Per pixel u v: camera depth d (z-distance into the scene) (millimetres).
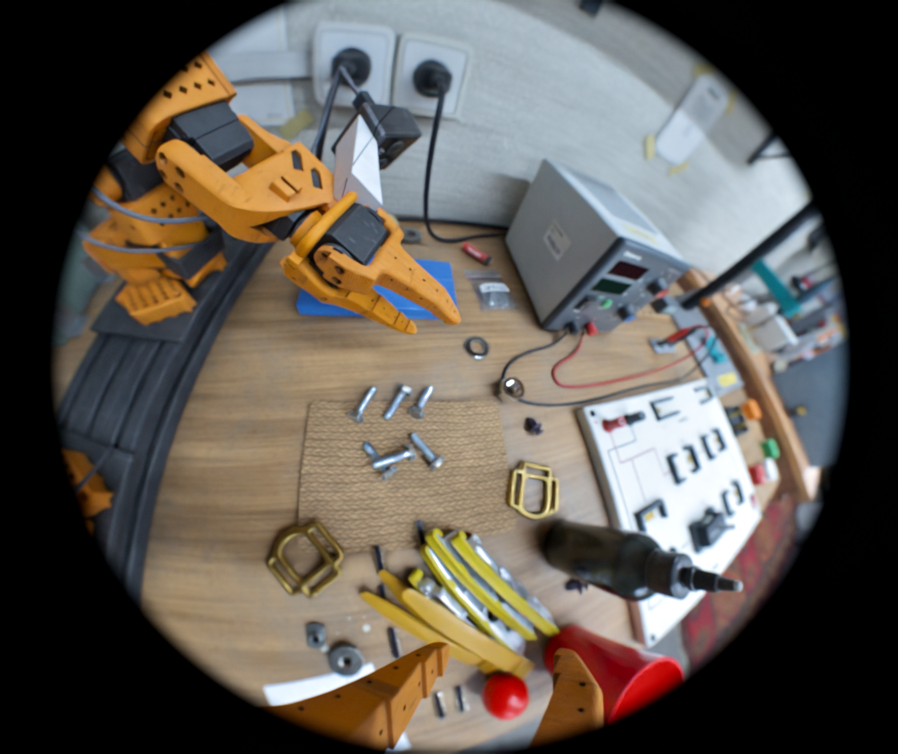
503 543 175
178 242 115
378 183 108
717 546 188
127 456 98
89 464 81
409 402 213
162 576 97
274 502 152
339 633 118
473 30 155
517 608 135
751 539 1124
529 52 177
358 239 105
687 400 293
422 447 188
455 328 271
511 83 211
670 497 210
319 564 139
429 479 185
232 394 179
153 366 134
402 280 120
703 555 181
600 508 206
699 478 231
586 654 105
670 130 248
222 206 74
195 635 85
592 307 260
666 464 230
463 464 197
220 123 64
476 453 204
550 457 222
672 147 274
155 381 130
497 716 86
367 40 134
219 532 129
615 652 95
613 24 136
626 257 188
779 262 600
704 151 273
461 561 149
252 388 187
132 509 100
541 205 276
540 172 268
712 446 263
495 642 118
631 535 119
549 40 163
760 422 365
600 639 115
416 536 162
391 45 143
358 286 113
